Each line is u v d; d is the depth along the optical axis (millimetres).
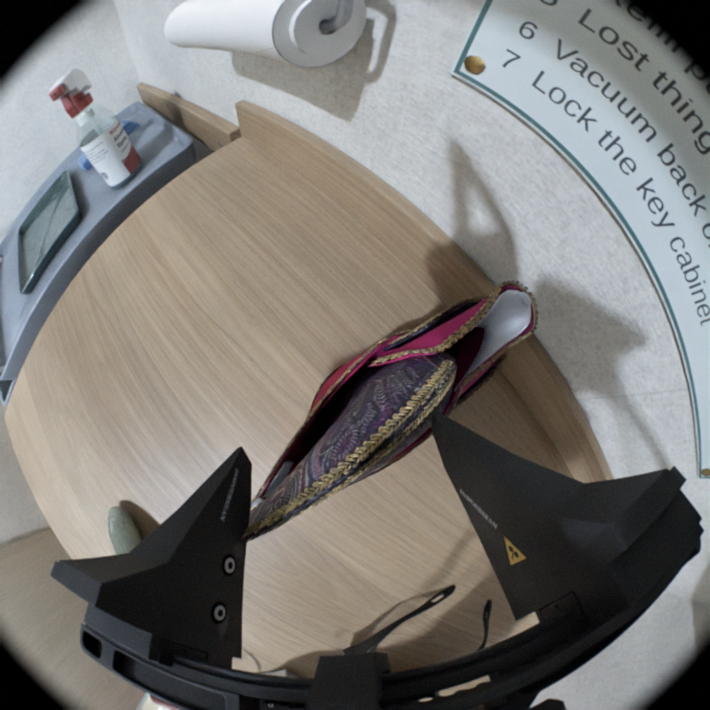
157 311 177
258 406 179
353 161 162
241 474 88
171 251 185
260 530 74
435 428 95
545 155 73
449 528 183
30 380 140
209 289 185
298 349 188
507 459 61
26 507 447
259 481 171
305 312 193
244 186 202
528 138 72
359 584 167
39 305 187
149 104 271
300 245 200
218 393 176
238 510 79
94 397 157
